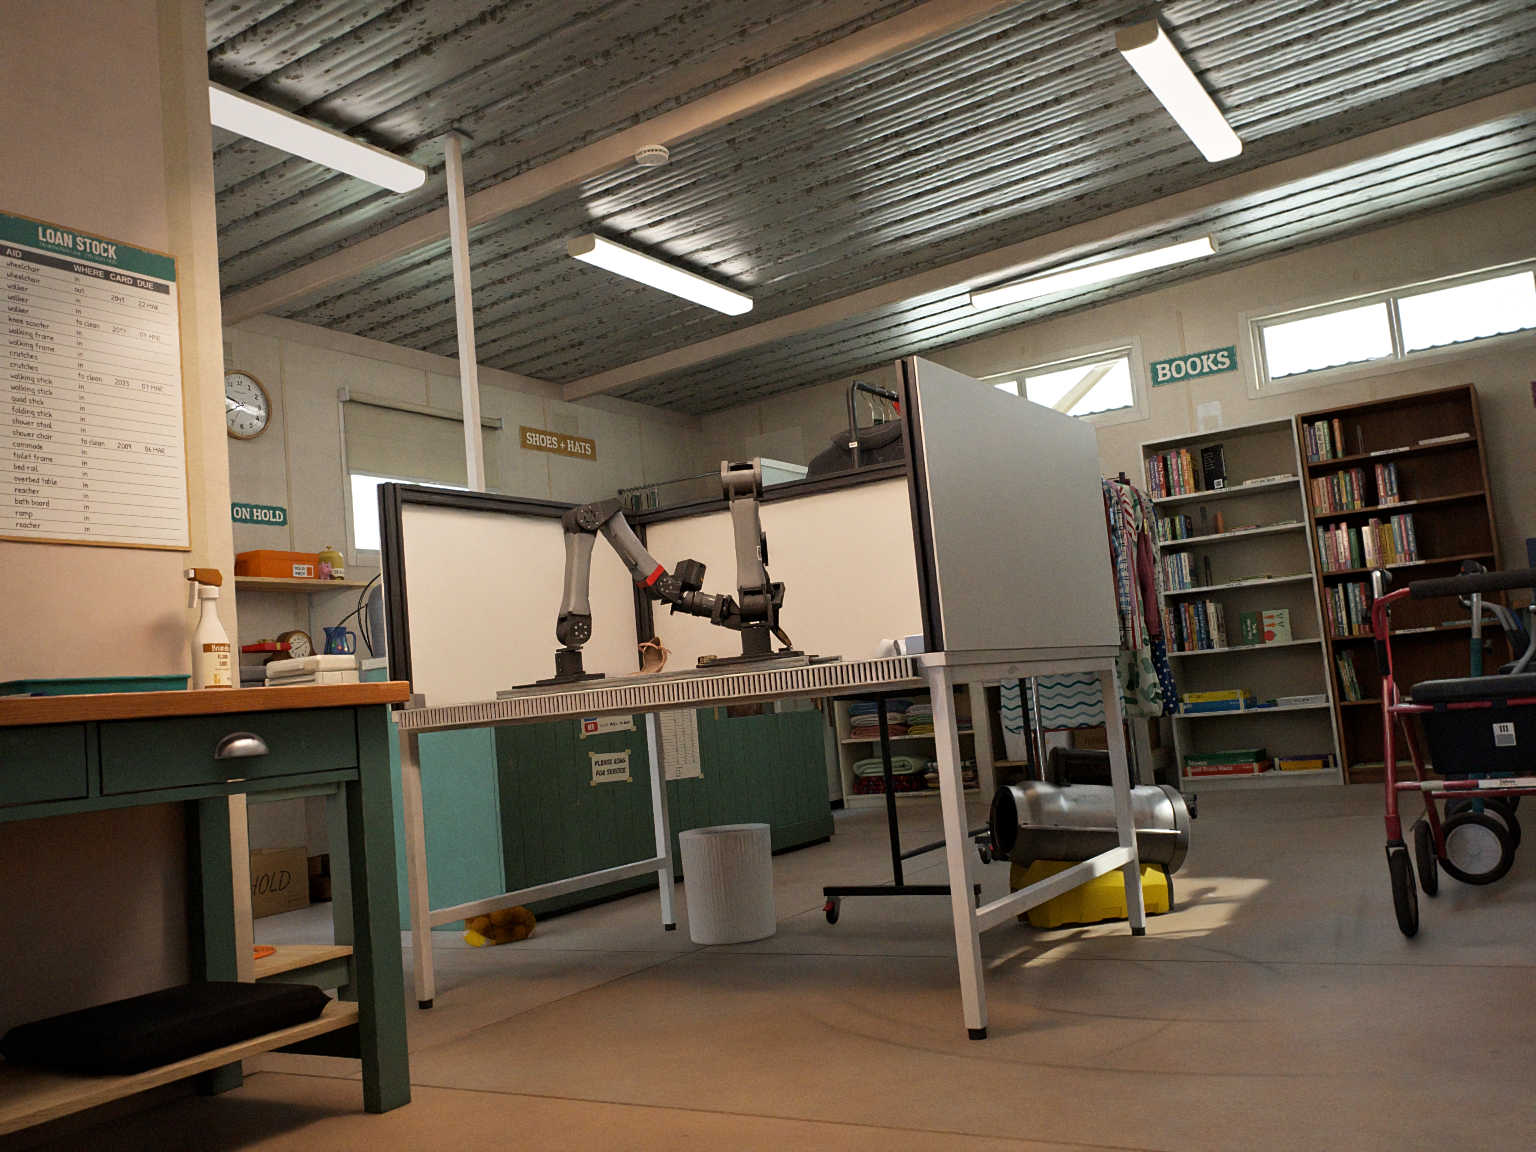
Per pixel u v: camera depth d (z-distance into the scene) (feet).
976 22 14.104
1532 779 9.511
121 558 8.571
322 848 19.468
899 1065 7.664
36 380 8.219
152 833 8.504
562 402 25.537
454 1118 7.424
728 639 13.140
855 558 12.429
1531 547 13.168
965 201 19.007
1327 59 16.009
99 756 6.521
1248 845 15.526
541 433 24.840
